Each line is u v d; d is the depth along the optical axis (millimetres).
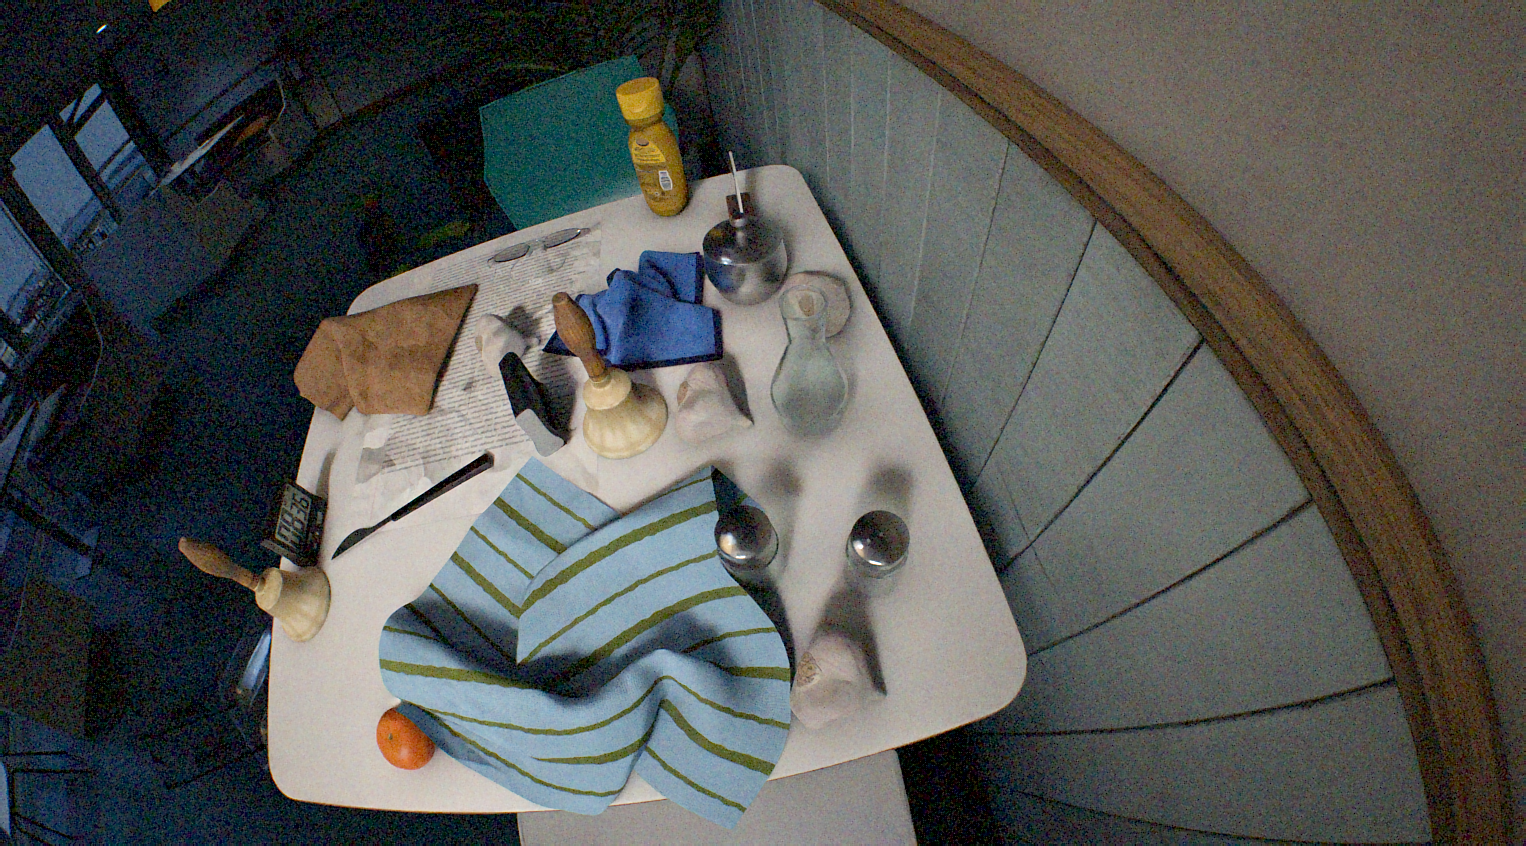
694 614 380
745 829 505
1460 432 85
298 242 2361
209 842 687
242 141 2725
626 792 310
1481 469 76
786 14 655
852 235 730
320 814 815
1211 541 230
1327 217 128
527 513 438
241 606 1142
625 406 439
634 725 308
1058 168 271
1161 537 273
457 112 1805
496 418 501
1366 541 121
